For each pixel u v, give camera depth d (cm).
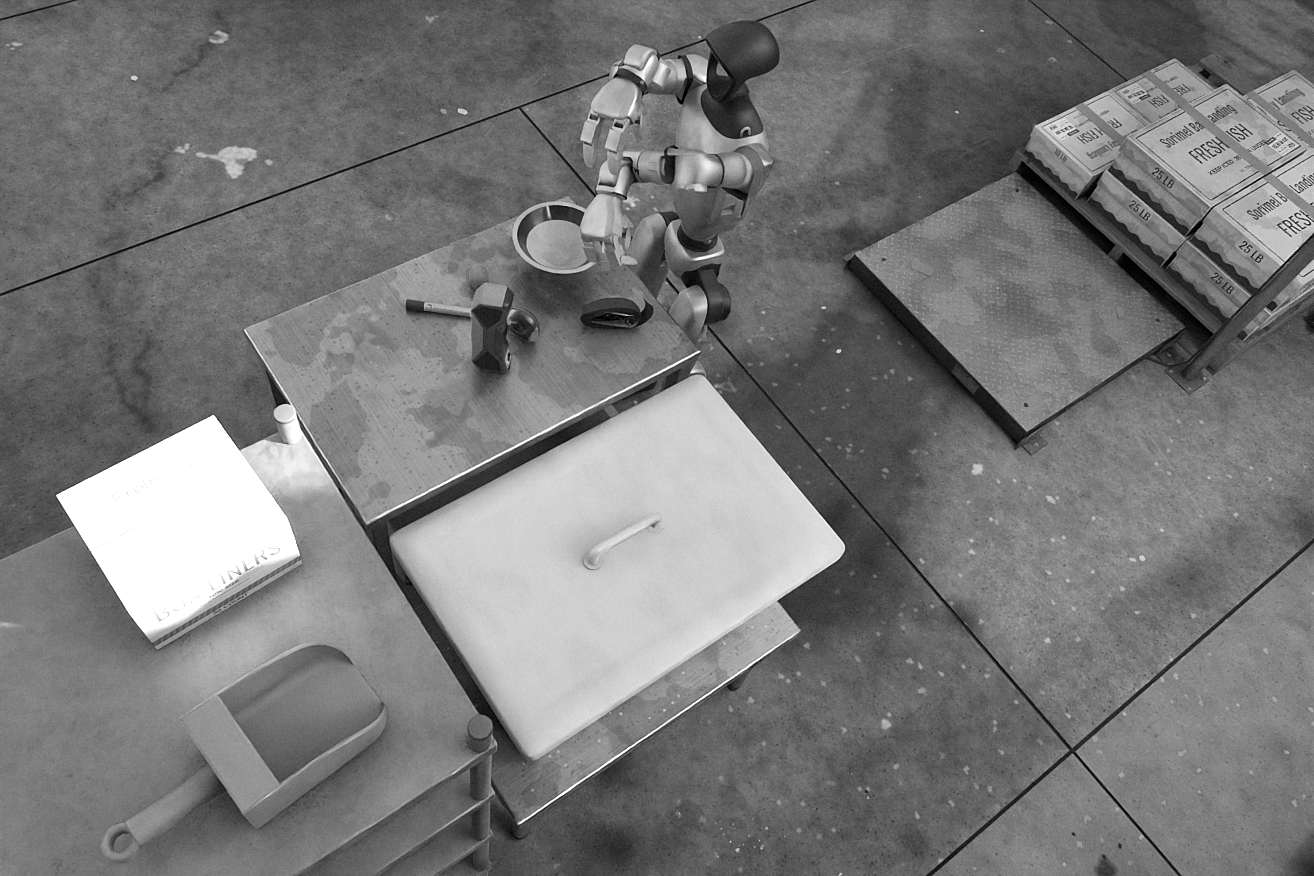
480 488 190.2
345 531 152.8
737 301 331.5
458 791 163.0
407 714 140.3
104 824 128.1
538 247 214.7
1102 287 345.9
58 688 135.7
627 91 183.8
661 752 253.2
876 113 389.0
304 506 154.0
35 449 271.2
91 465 271.1
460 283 210.3
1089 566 298.3
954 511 301.6
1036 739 268.6
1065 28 434.4
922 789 257.6
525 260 215.8
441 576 180.2
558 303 211.2
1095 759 268.1
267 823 130.8
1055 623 287.1
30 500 263.7
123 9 361.1
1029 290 340.4
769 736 259.1
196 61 353.0
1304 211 327.0
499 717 170.0
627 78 184.9
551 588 182.4
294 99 350.2
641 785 248.4
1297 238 319.9
